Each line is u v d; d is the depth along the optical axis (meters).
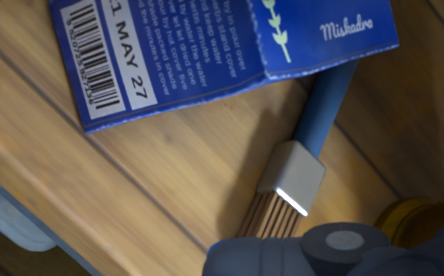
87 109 0.464
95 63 0.448
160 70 0.414
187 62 0.399
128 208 0.488
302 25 0.378
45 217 0.484
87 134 0.476
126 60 0.429
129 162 0.489
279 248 0.227
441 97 0.633
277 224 0.523
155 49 0.412
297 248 0.226
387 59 0.604
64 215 0.471
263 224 0.517
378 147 0.596
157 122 0.500
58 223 0.482
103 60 0.443
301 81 0.560
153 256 0.496
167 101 0.418
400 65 0.611
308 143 0.539
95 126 0.464
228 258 0.227
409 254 0.165
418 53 0.621
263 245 0.229
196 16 0.387
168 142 0.504
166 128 0.503
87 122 0.468
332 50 0.388
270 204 0.521
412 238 0.565
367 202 0.589
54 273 1.144
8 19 0.453
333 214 0.572
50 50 0.465
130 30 0.420
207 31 0.385
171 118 0.506
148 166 0.496
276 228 0.522
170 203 0.503
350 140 0.582
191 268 0.510
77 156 0.472
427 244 0.167
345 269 0.218
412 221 0.579
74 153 0.471
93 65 0.450
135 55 0.423
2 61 0.450
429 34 0.628
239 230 0.530
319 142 0.542
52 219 0.482
